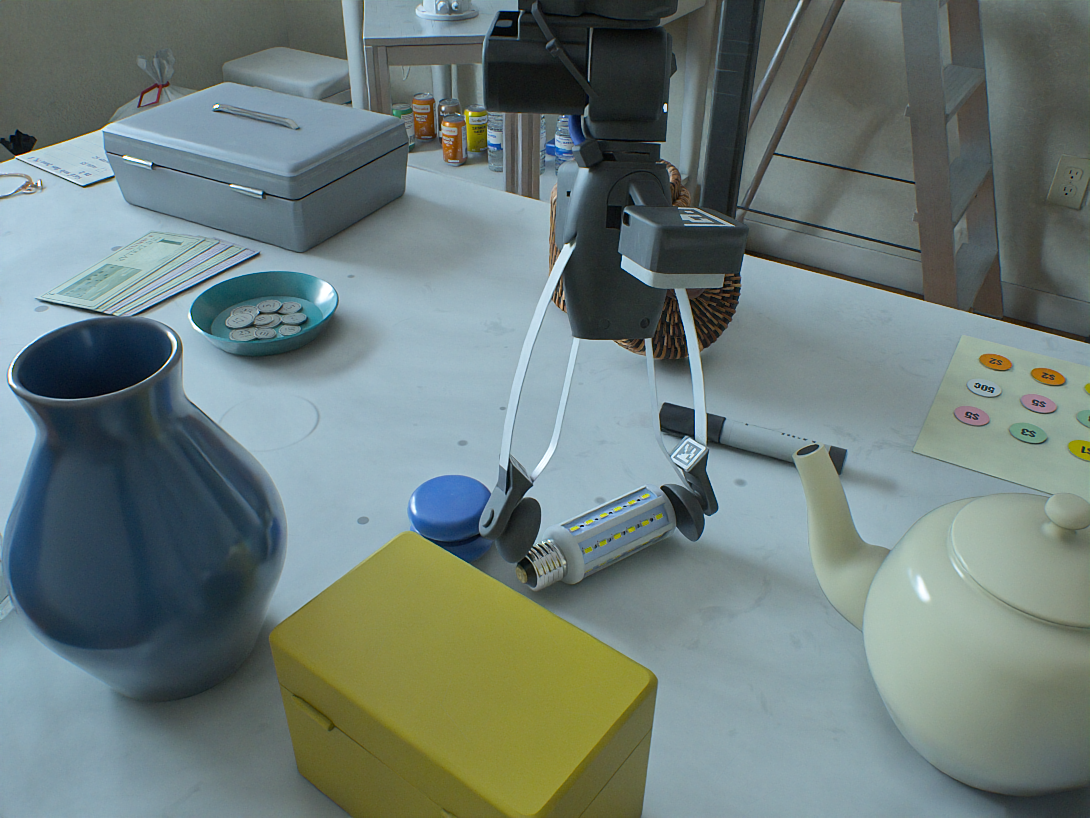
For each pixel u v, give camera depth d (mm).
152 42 2747
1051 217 2204
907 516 641
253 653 541
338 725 417
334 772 446
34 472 443
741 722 507
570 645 420
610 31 484
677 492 591
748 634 556
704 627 560
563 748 377
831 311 865
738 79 1004
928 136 1814
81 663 463
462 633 425
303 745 455
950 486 667
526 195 2000
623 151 516
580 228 524
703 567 600
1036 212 2216
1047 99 2093
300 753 463
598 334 541
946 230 1871
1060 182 2154
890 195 2374
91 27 2577
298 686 425
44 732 498
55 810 462
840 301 881
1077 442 706
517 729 384
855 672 535
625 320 542
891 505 650
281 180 903
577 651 417
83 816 460
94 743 493
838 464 666
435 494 599
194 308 815
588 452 694
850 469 681
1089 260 2206
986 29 2090
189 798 468
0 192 1063
